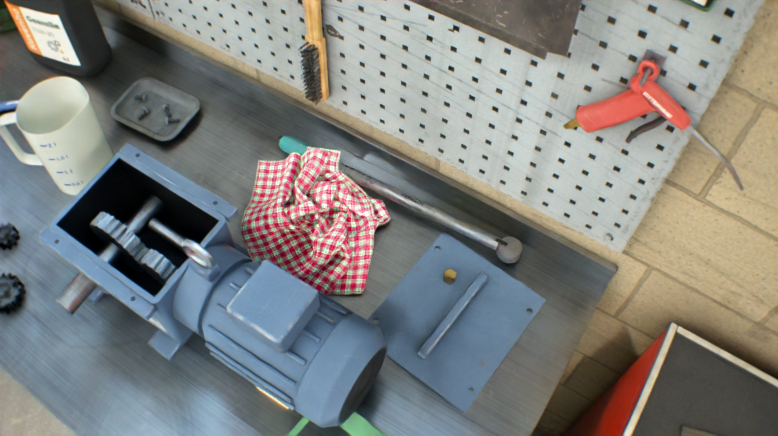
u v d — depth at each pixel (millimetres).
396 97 1058
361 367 884
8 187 1222
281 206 1154
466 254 1156
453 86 963
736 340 1057
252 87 1296
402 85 1029
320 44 1024
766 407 940
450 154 1092
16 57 1410
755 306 968
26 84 1365
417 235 1183
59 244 965
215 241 992
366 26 969
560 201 1022
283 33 1095
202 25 1214
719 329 1062
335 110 1225
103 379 1030
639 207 929
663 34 699
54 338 1063
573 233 1101
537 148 996
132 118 1309
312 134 1297
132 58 1403
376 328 937
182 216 1086
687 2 621
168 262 1006
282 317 856
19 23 1289
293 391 898
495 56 872
